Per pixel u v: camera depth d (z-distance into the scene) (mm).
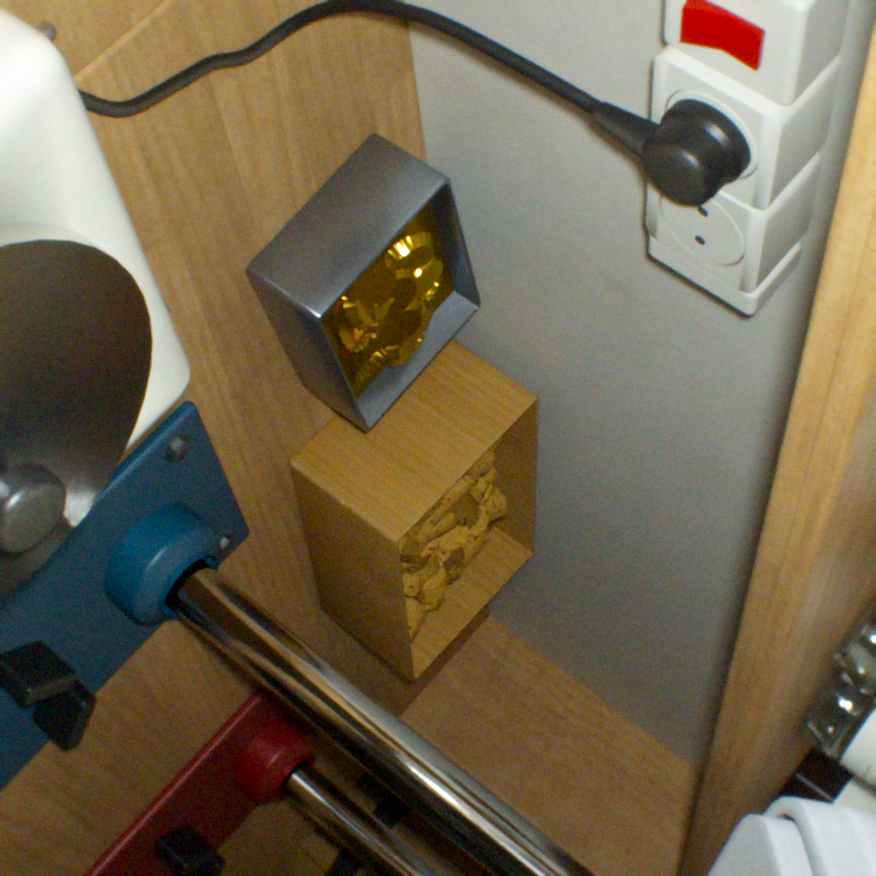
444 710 1345
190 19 620
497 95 738
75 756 905
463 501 954
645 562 1040
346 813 1074
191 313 741
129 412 489
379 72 752
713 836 839
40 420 446
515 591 1283
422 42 749
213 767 1059
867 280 382
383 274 768
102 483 500
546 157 749
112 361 463
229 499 860
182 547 794
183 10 614
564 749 1319
